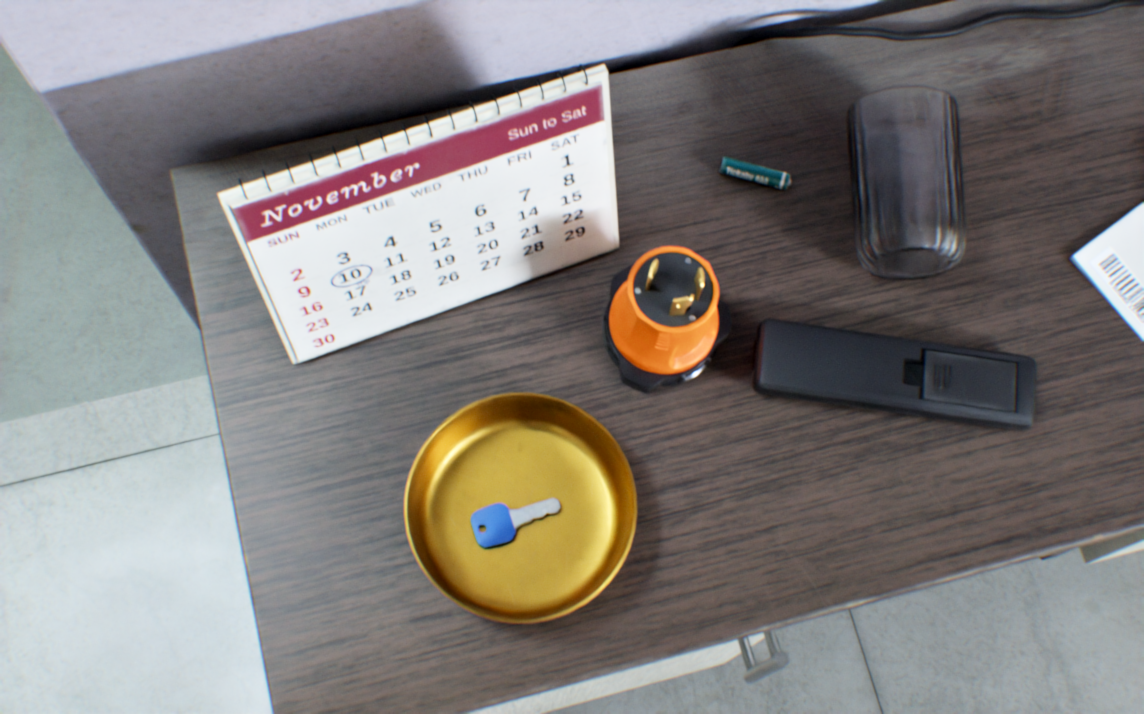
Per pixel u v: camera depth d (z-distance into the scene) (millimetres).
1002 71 894
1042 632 1403
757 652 1383
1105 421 823
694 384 818
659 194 855
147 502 1399
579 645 767
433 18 794
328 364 811
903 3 929
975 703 1378
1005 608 1409
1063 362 834
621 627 772
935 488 805
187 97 804
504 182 749
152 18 723
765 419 813
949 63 894
